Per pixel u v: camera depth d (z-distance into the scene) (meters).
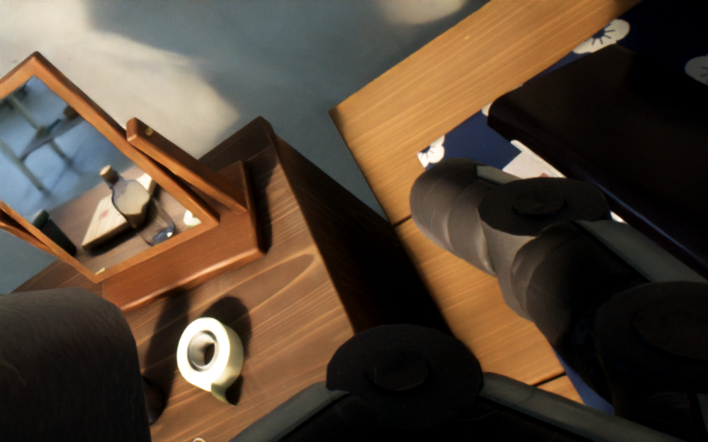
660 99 0.406
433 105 0.610
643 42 0.504
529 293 0.106
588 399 0.424
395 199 0.591
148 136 0.557
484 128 0.562
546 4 0.577
